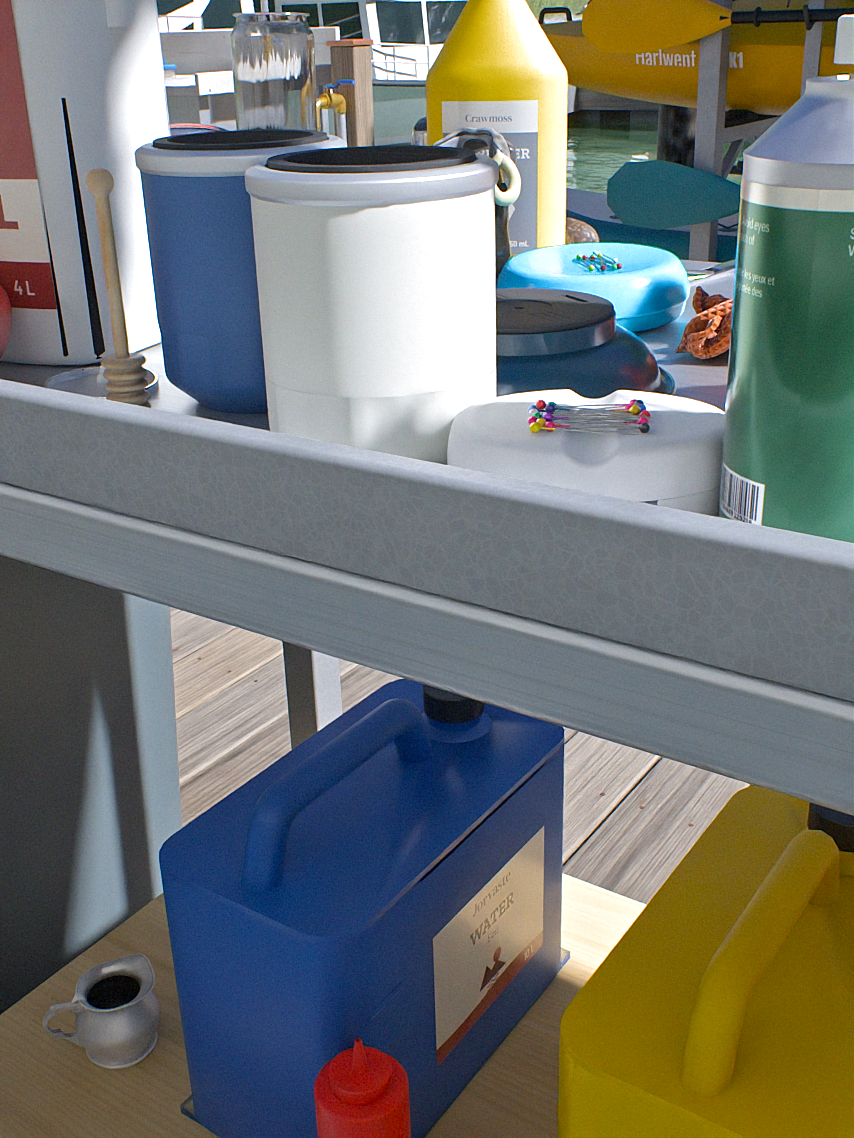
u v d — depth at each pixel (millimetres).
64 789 1314
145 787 1422
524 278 713
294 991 774
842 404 369
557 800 955
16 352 675
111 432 453
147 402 594
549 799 942
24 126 620
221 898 783
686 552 337
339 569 417
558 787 951
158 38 676
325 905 771
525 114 811
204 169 524
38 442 480
